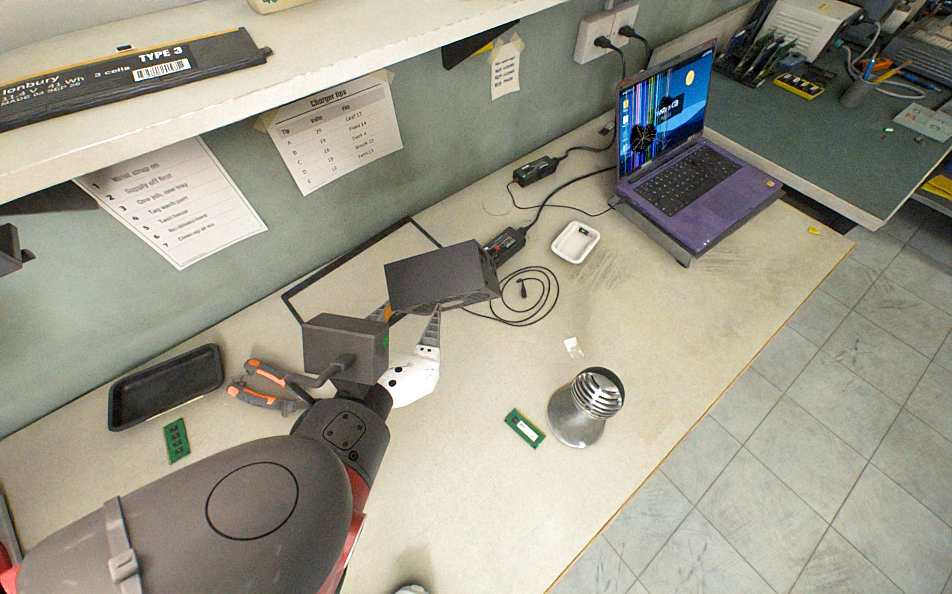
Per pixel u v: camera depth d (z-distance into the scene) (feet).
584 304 2.387
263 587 0.436
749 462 4.155
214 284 2.143
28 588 0.344
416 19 1.249
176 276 1.965
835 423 4.396
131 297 1.890
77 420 1.976
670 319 2.331
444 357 2.185
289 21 1.235
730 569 3.631
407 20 1.244
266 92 1.021
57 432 1.943
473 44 1.781
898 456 4.208
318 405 1.057
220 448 1.901
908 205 6.390
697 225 2.501
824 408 4.491
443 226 2.744
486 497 1.790
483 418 1.996
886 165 3.052
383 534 1.705
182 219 1.790
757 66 3.773
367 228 2.636
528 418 1.997
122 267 1.769
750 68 3.667
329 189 2.216
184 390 2.052
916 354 4.887
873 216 2.748
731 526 3.824
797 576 3.610
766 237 2.708
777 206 2.883
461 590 1.596
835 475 4.094
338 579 0.822
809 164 3.059
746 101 3.567
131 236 1.704
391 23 1.231
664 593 3.526
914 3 4.313
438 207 2.849
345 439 0.966
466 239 2.677
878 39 4.251
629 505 3.920
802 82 3.696
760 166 3.158
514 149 3.108
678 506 3.917
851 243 2.680
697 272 2.531
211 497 0.462
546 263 2.564
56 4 1.148
